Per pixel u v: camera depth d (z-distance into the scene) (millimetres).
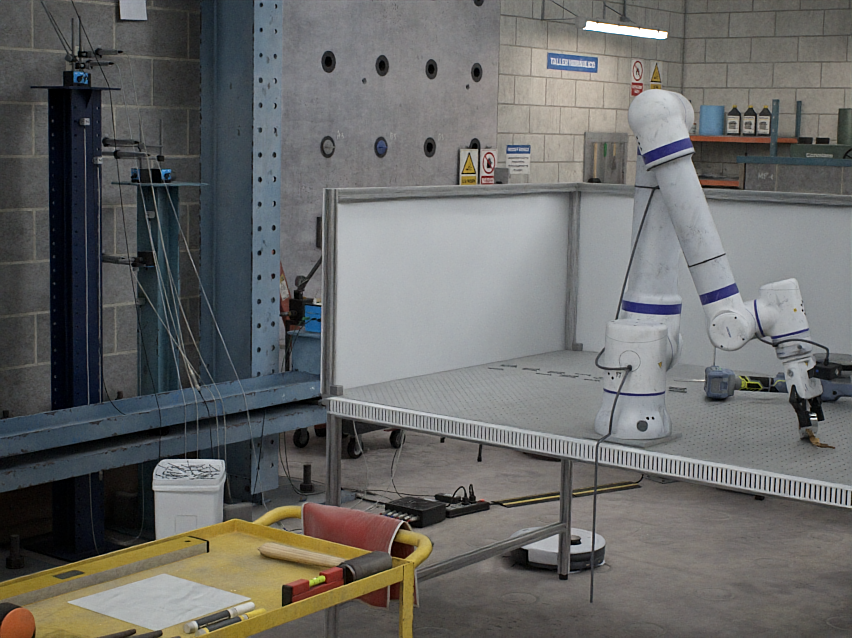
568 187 5239
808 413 3807
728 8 11958
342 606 4475
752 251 4892
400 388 4487
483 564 5609
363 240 4456
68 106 5488
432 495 6651
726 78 12026
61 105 5494
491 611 5062
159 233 5829
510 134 10361
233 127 6191
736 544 5953
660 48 11926
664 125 3695
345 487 6765
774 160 8688
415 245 4649
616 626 4933
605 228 5241
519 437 3903
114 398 6094
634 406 3749
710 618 5033
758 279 4886
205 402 5579
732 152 12047
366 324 4503
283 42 8474
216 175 6276
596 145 11168
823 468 3520
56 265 5544
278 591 2482
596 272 5280
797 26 11619
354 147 9052
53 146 5482
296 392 5989
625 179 11642
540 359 5116
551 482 6944
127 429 5292
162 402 5744
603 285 5266
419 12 9432
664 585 5393
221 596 2446
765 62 11810
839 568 5647
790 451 3704
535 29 10487
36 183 5684
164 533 5010
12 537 5318
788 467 3524
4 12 5495
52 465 5039
